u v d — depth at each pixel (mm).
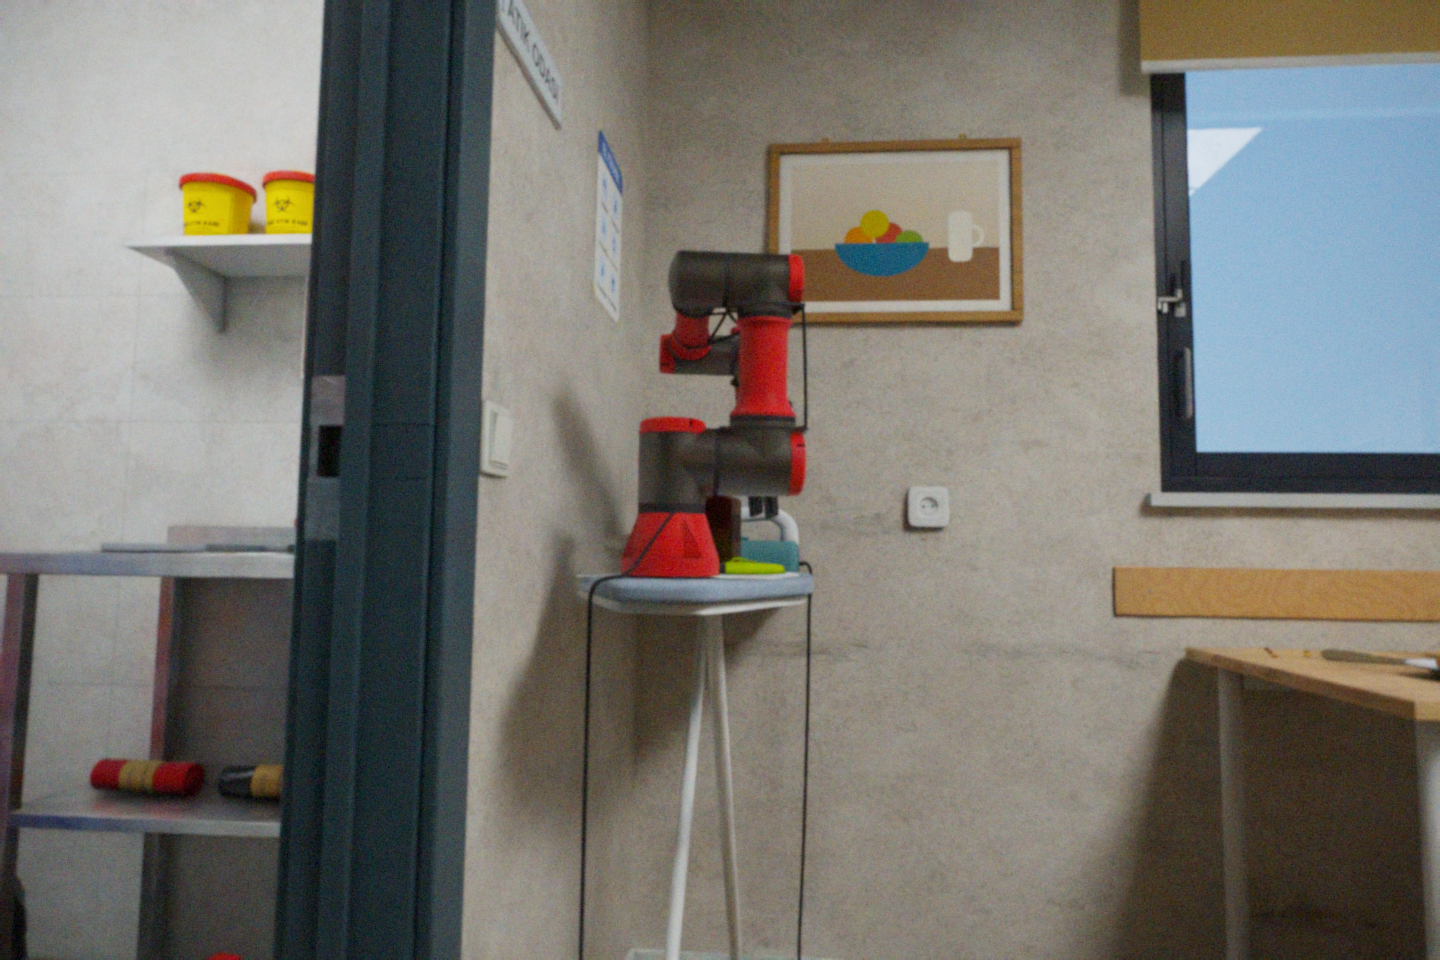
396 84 938
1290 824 1873
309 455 922
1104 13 2049
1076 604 1945
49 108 2253
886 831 1939
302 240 1927
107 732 2105
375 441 907
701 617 1728
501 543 1118
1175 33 1968
